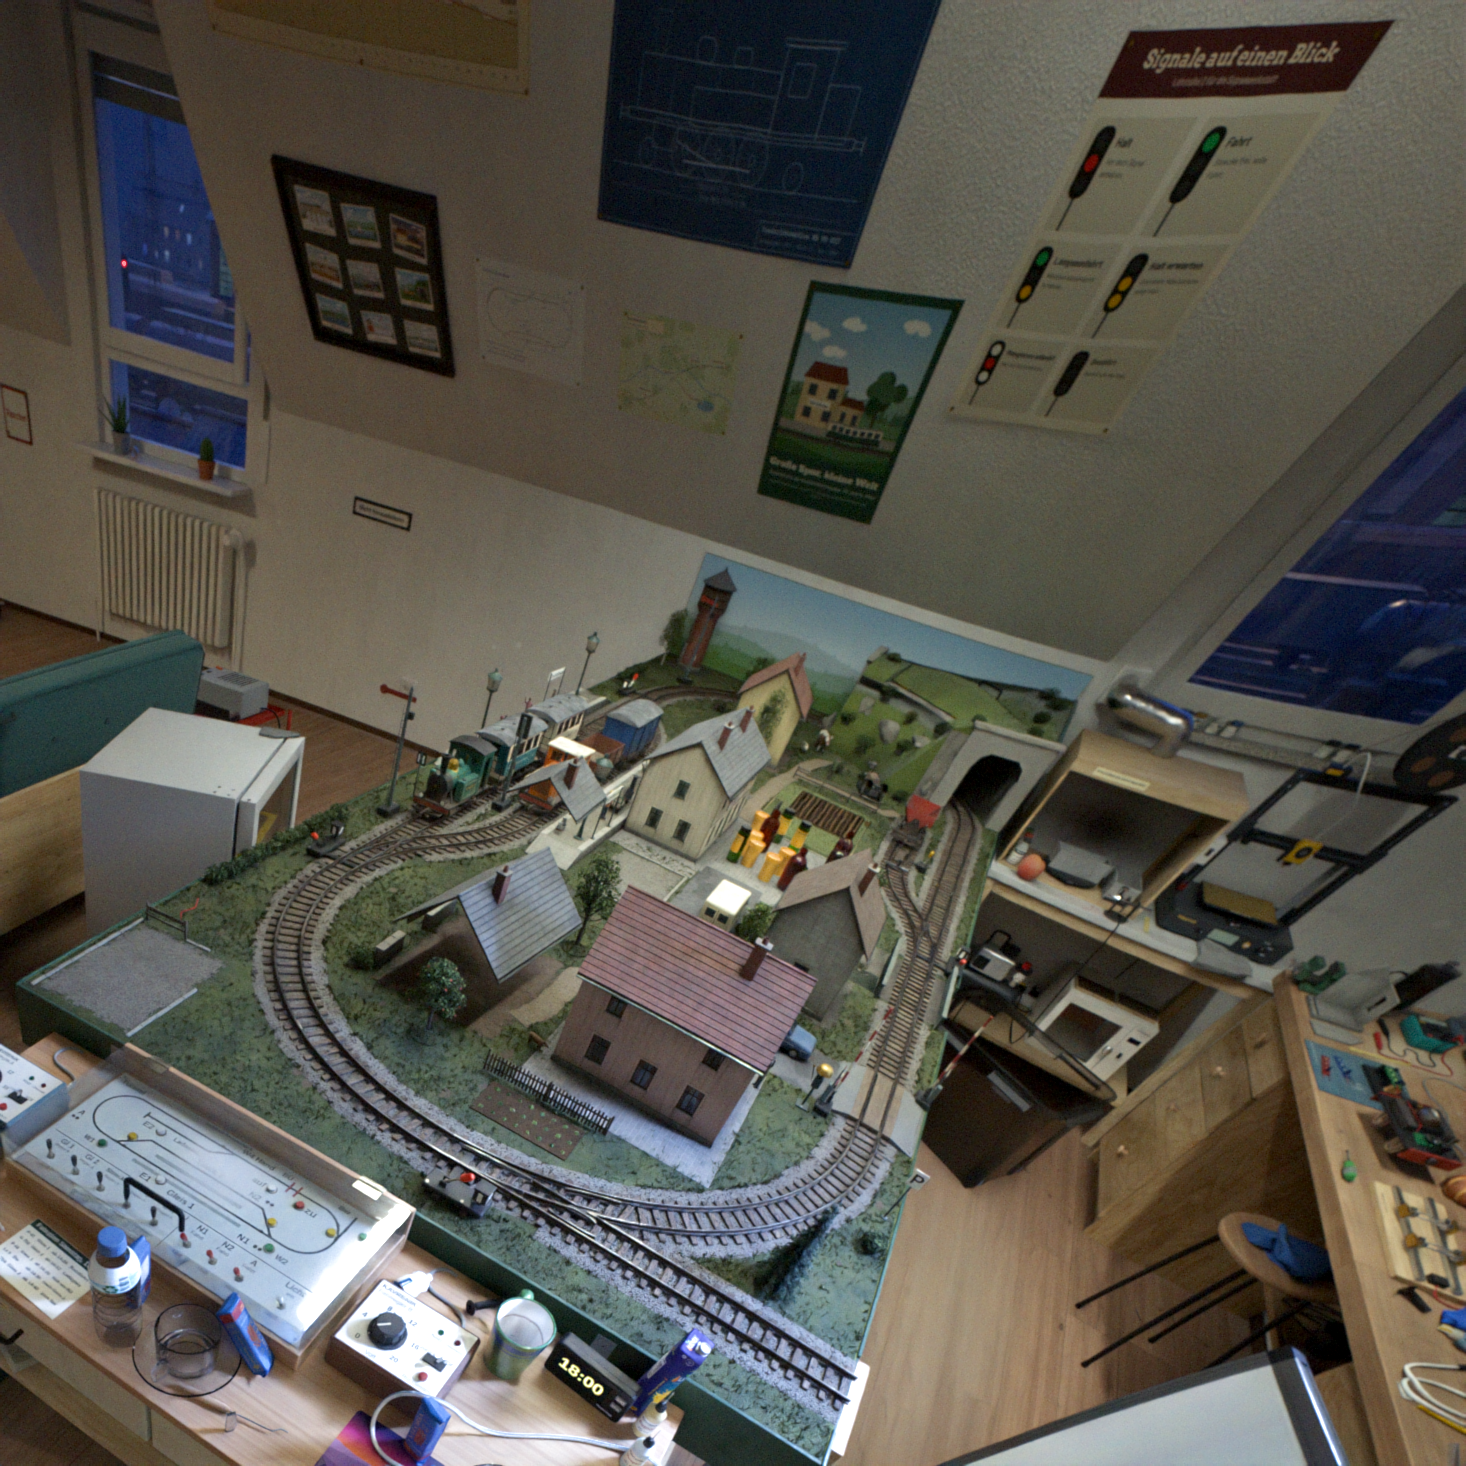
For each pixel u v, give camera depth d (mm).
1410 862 2684
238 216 2941
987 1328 2524
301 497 3807
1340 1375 1604
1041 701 2785
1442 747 2337
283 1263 1245
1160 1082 2920
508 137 2356
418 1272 1279
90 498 4369
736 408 2617
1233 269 1961
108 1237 1024
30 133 3467
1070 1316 2609
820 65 1985
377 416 3372
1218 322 2027
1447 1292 1631
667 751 2018
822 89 2009
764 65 2024
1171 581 2462
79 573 4709
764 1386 1219
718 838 2281
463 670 3964
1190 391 2129
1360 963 2859
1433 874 2679
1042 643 2785
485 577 3624
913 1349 2431
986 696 2692
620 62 2137
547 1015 1651
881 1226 1451
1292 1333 2266
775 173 2140
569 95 2228
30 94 3422
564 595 3502
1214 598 2564
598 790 1759
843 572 2927
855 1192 1484
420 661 4045
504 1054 1564
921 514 2616
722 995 1346
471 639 3842
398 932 1683
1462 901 2686
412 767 4235
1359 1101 2073
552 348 2744
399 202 2609
